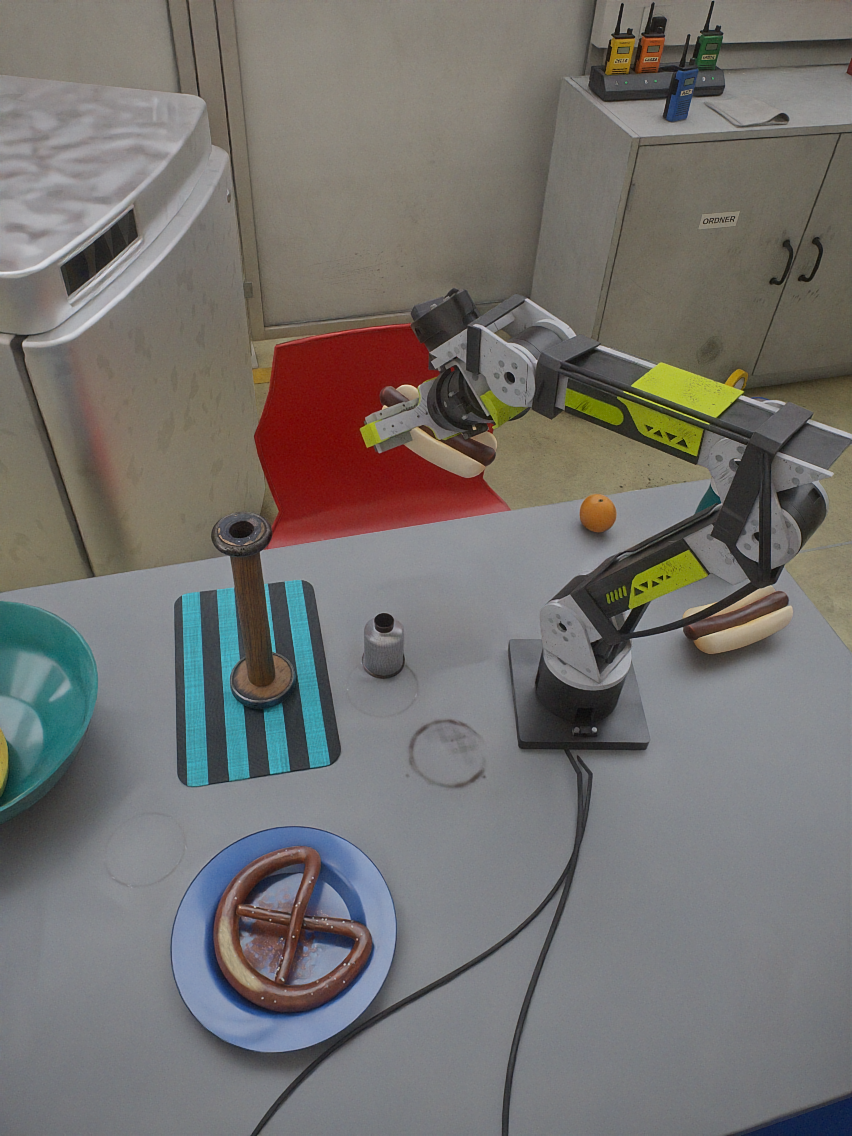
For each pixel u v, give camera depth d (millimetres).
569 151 2368
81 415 1284
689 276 2371
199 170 1572
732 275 2408
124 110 1556
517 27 2305
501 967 785
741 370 2631
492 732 959
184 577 1101
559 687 927
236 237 1775
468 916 816
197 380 1596
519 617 1079
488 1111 706
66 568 1512
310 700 976
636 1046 744
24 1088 703
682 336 2513
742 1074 733
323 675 1001
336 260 2626
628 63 2193
